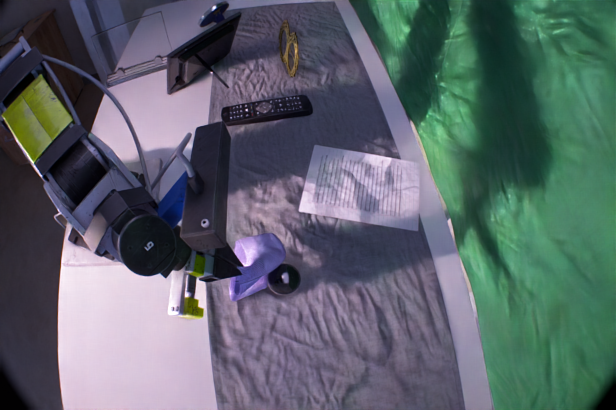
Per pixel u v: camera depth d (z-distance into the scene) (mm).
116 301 473
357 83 759
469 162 488
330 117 696
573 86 237
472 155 476
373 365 439
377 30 817
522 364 328
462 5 411
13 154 1445
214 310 480
